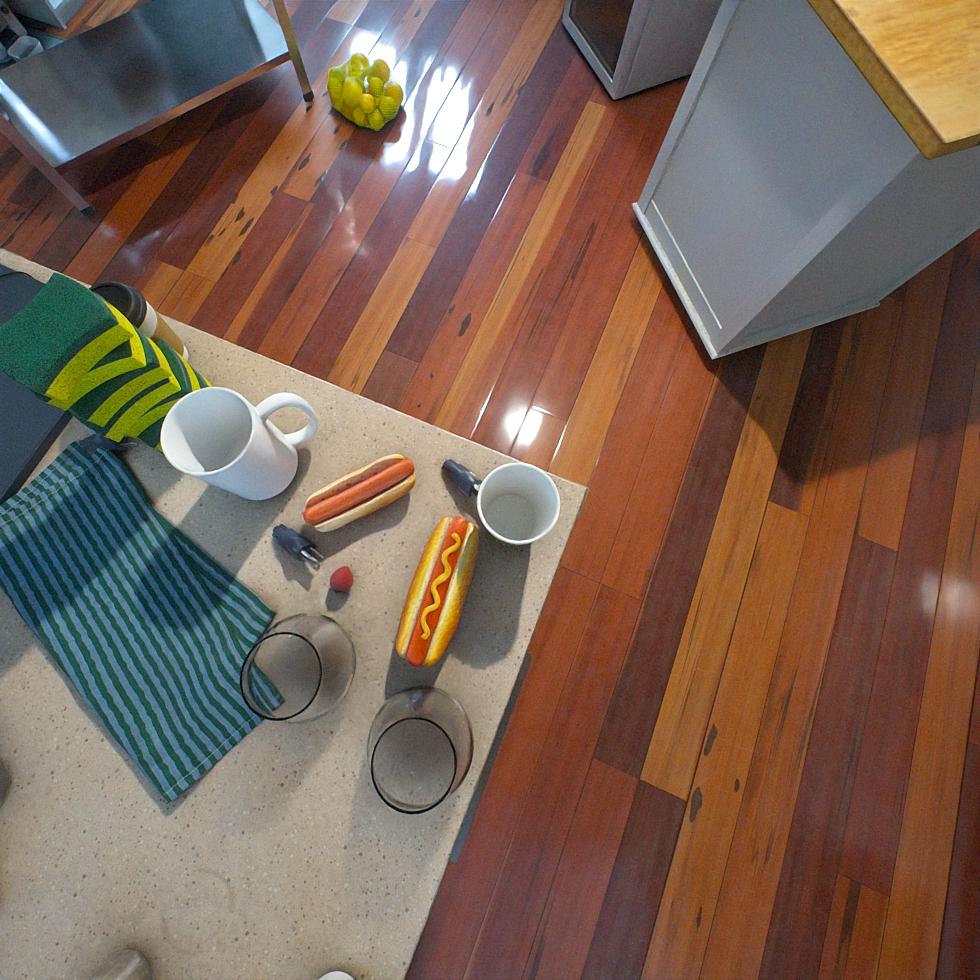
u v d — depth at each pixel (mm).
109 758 452
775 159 1095
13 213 1720
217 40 1690
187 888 424
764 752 1256
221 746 452
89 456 530
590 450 1478
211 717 451
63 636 473
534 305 1616
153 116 1597
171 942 414
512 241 1685
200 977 407
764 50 1038
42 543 504
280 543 492
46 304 365
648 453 1475
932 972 1131
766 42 1028
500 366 1555
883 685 1298
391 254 1671
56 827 437
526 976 1130
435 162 1779
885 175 877
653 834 1207
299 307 1615
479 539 506
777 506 1431
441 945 1147
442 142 1805
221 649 468
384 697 466
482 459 530
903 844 1200
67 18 1974
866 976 1130
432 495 519
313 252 1674
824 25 902
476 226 1702
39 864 429
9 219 1713
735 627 1339
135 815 439
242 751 453
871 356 1563
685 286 1540
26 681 470
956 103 786
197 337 571
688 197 1408
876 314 1605
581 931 1154
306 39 1949
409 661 430
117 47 1682
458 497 519
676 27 1669
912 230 1129
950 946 1145
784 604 1355
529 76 1893
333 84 1726
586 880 1181
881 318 1600
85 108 1607
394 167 1773
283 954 412
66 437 538
